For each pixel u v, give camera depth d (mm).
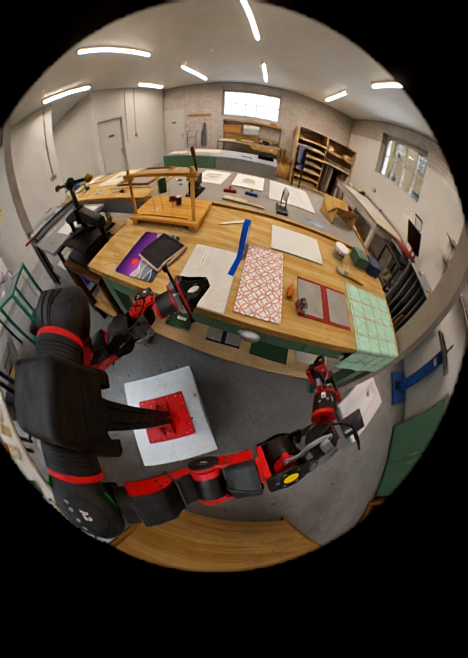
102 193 1301
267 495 580
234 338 1256
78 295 212
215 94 3384
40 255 1313
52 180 1727
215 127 4326
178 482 141
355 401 915
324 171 3707
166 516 75
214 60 1456
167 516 75
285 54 773
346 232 978
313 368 265
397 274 1558
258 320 535
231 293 598
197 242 768
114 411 238
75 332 188
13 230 1111
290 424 964
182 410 682
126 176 670
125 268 655
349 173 3236
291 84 2043
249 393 1147
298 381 1183
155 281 620
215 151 2615
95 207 1196
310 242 818
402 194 1212
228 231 831
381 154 1583
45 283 1686
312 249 780
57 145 2300
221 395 1138
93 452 100
